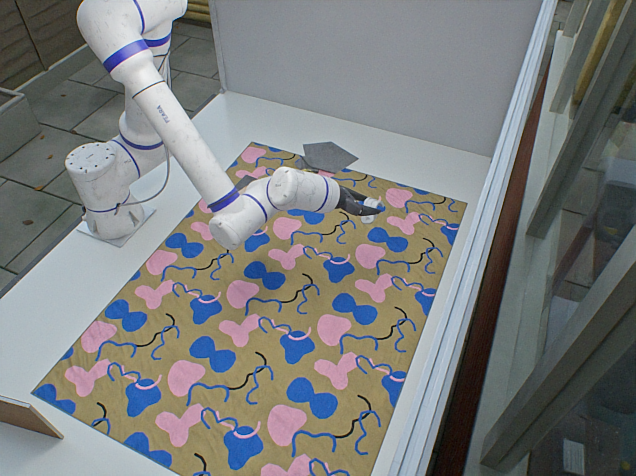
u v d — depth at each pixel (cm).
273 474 117.4
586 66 203.5
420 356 138.7
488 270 261.9
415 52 181.7
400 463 36.9
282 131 211.6
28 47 380.1
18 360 138.3
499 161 61.7
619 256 68.3
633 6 113.6
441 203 180.6
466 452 136.9
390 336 143.0
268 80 220.1
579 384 83.7
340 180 189.6
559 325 236.0
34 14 375.9
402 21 175.7
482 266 49.7
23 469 118.2
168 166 161.1
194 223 174.5
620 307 68.1
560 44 271.4
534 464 150.1
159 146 161.5
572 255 282.6
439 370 42.1
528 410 95.8
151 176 192.2
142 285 156.1
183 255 164.5
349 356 138.7
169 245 167.5
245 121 216.9
